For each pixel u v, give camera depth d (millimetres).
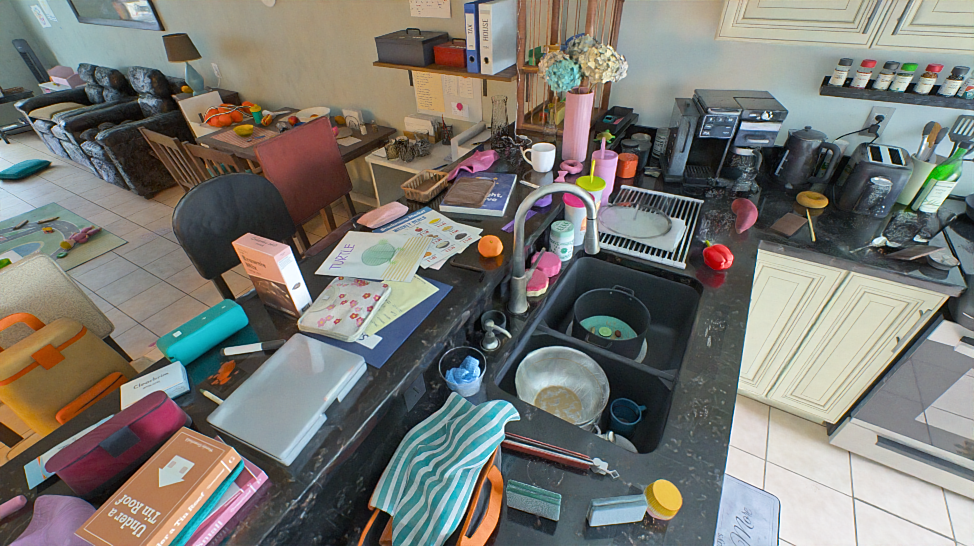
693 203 1676
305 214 1767
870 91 1538
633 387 1180
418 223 1333
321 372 883
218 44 3472
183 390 848
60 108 4287
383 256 1194
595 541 755
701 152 1826
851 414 1681
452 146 2326
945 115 1533
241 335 976
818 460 1763
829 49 1593
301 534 768
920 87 1480
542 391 1222
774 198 1684
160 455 657
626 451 884
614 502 737
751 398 2008
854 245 1420
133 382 843
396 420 947
